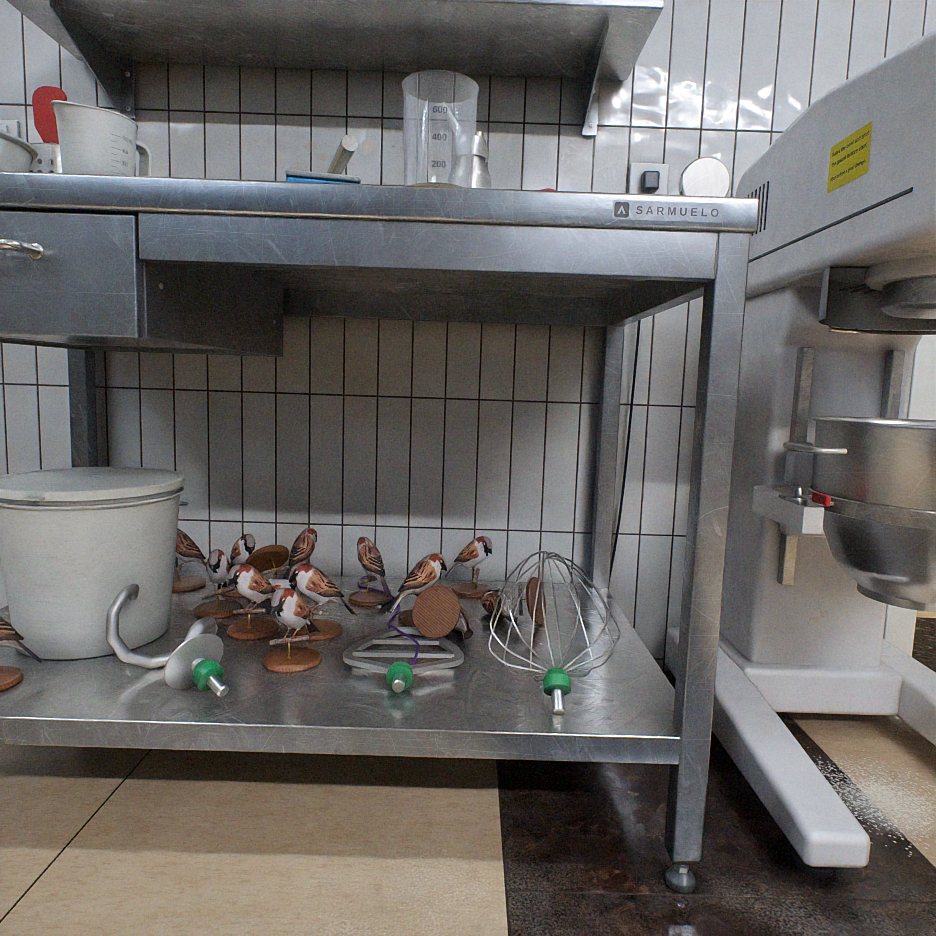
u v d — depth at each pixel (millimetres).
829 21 1442
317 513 1564
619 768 1192
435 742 877
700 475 837
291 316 1481
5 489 994
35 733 875
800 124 1149
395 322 1513
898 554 968
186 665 942
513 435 1544
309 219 799
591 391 1532
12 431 1540
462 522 1567
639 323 1488
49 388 1528
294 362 1523
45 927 811
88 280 806
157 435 1542
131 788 1088
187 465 1550
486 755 880
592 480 1556
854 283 1168
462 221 795
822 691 1323
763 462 1318
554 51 1329
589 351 1522
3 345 1517
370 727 877
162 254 803
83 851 941
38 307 810
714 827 1039
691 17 1440
